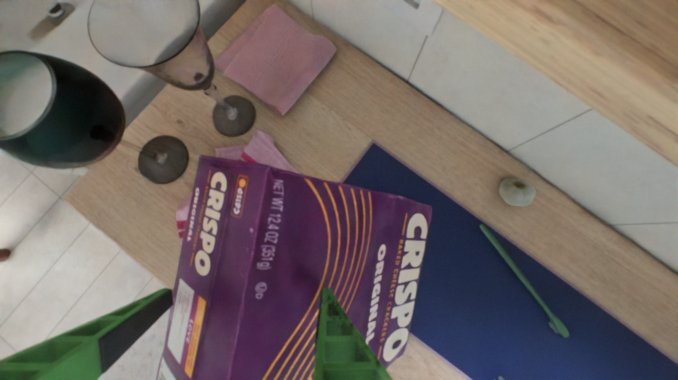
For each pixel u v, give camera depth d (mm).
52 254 1192
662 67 64
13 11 592
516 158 434
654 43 65
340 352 95
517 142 401
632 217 377
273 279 113
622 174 328
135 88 436
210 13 465
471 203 414
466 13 80
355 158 420
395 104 435
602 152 320
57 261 1188
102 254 1198
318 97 434
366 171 414
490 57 311
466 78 361
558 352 381
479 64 329
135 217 397
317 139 423
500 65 311
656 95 66
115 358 99
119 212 397
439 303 387
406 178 414
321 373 79
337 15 419
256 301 111
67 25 442
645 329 392
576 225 413
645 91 67
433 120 433
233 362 109
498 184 420
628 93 70
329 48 426
